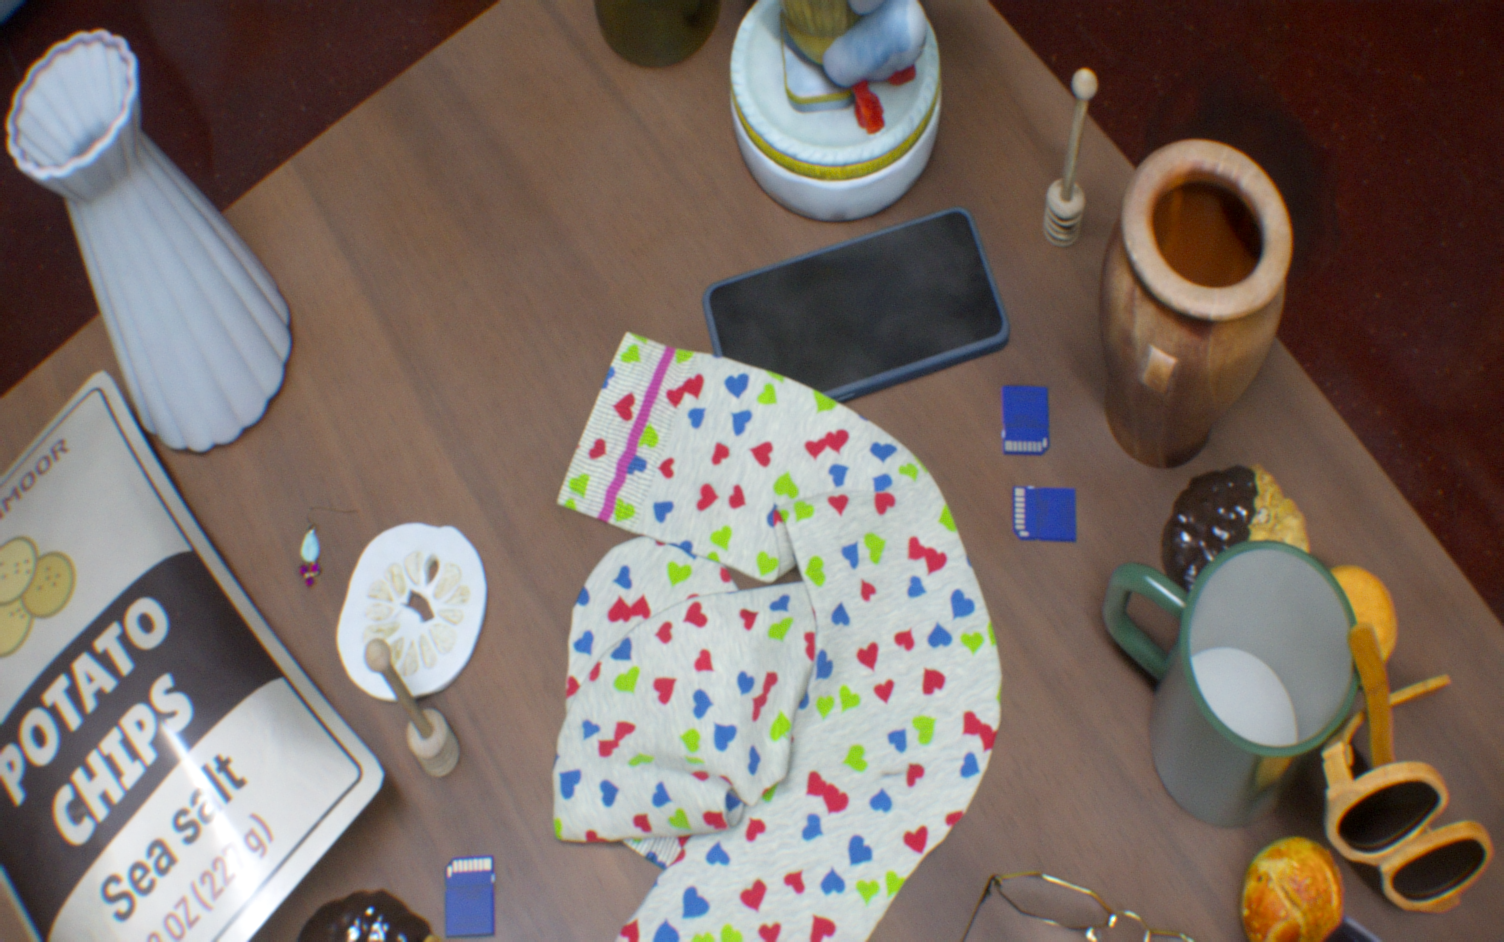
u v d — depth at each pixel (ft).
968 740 2.366
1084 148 2.787
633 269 2.734
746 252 2.735
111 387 2.558
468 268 2.754
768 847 2.312
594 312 2.704
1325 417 2.555
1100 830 2.308
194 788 2.187
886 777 2.344
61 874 2.134
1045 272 2.690
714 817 2.247
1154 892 2.266
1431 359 5.335
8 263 5.841
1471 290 5.438
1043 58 5.921
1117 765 2.346
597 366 2.662
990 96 2.842
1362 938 1.885
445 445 2.619
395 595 2.492
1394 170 5.657
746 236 2.748
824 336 2.624
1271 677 2.364
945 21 2.916
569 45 2.940
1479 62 5.850
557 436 2.614
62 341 5.673
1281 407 2.566
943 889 2.288
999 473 2.546
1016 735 2.374
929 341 2.610
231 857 2.184
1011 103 2.833
